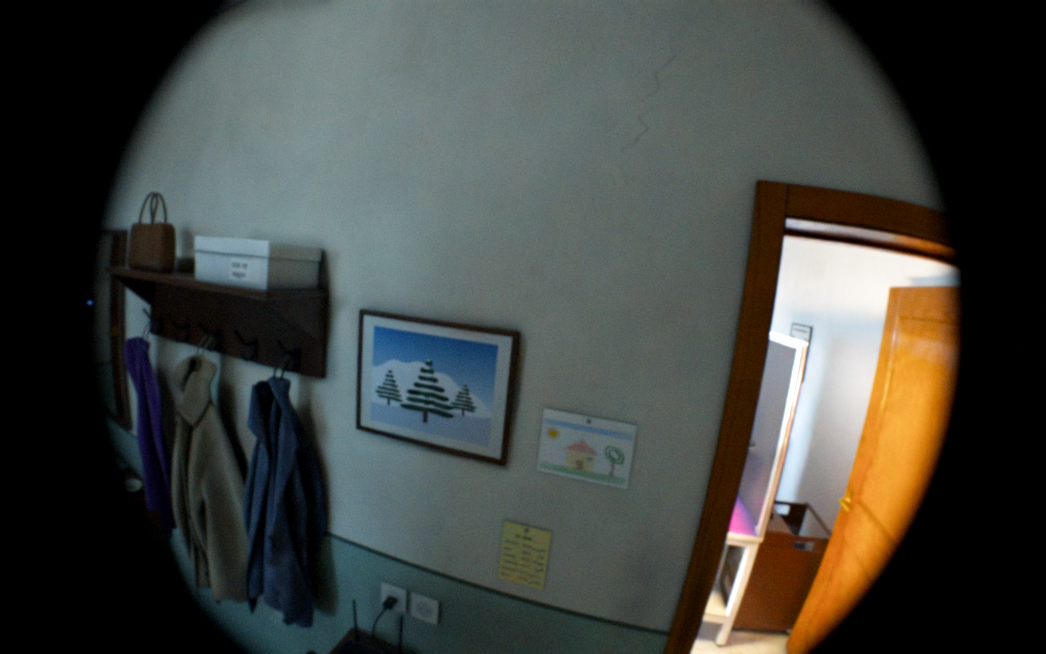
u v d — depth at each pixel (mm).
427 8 871
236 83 1040
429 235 910
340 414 1013
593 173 806
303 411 1046
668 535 821
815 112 687
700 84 739
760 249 725
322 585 1090
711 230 757
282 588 921
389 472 987
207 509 1009
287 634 1169
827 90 676
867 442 1609
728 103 729
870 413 1632
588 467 850
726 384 771
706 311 771
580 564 876
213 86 1068
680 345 789
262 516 941
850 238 785
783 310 3170
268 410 955
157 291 1163
